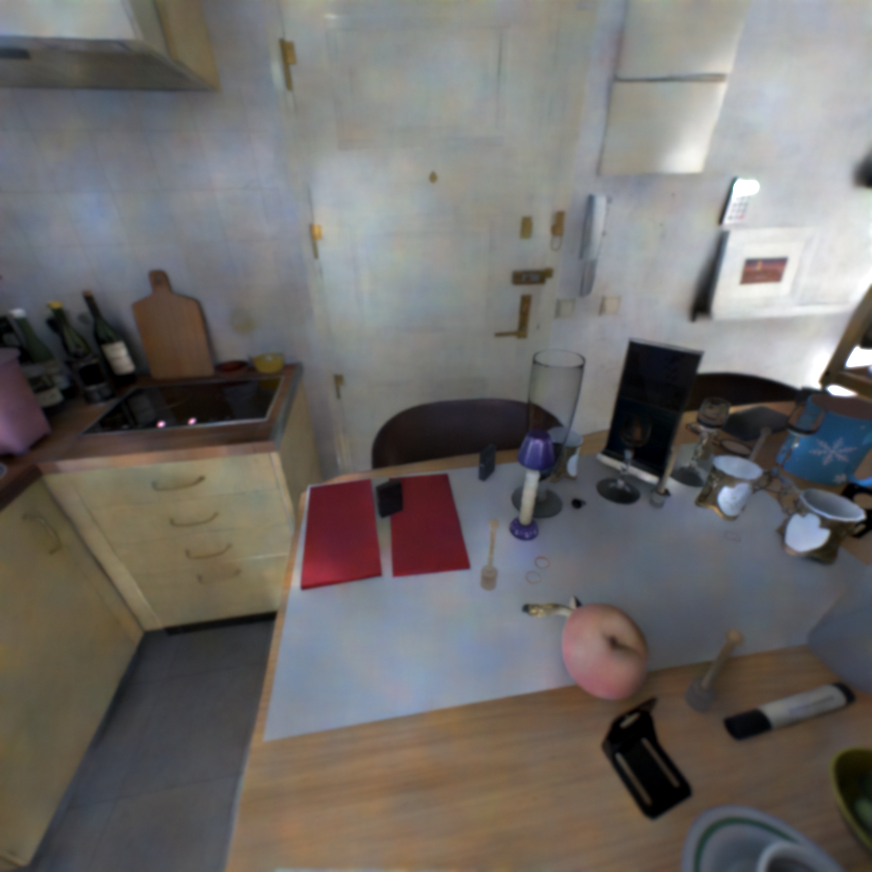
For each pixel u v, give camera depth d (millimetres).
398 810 320
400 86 1196
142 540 1225
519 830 309
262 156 1259
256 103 1194
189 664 1471
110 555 1235
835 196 1608
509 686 396
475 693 391
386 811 319
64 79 1033
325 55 1157
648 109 1339
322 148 1269
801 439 657
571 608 444
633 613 461
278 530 1286
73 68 947
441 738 361
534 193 1361
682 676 402
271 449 1107
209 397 1333
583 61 1255
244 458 1131
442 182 1332
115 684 1266
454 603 477
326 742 360
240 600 1425
